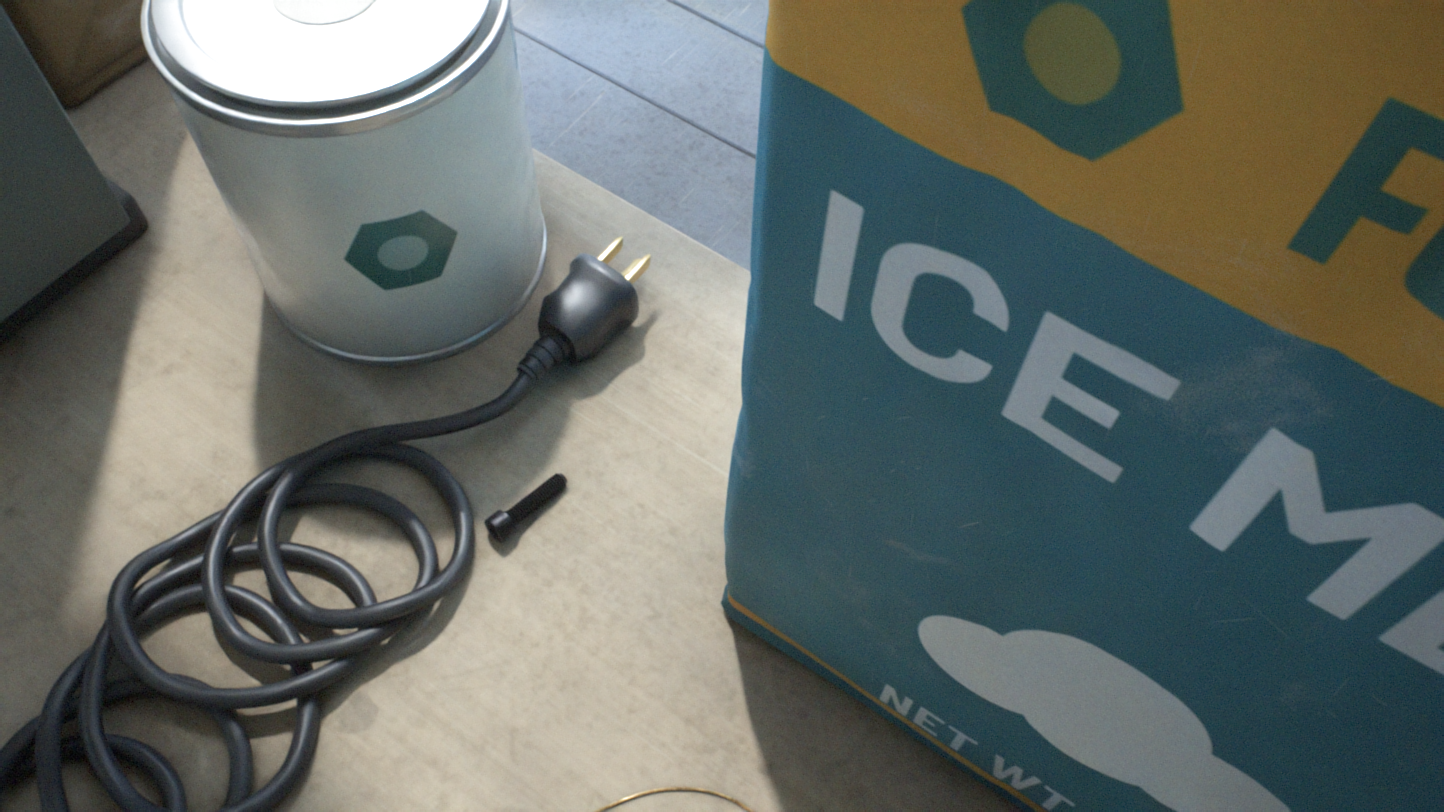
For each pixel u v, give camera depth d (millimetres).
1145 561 217
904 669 322
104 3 474
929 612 285
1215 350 170
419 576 382
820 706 369
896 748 362
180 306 442
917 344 213
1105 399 192
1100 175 160
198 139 356
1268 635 209
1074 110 156
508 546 394
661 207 693
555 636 378
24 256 405
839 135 187
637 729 363
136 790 342
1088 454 205
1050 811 335
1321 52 132
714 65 755
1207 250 159
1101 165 159
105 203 422
